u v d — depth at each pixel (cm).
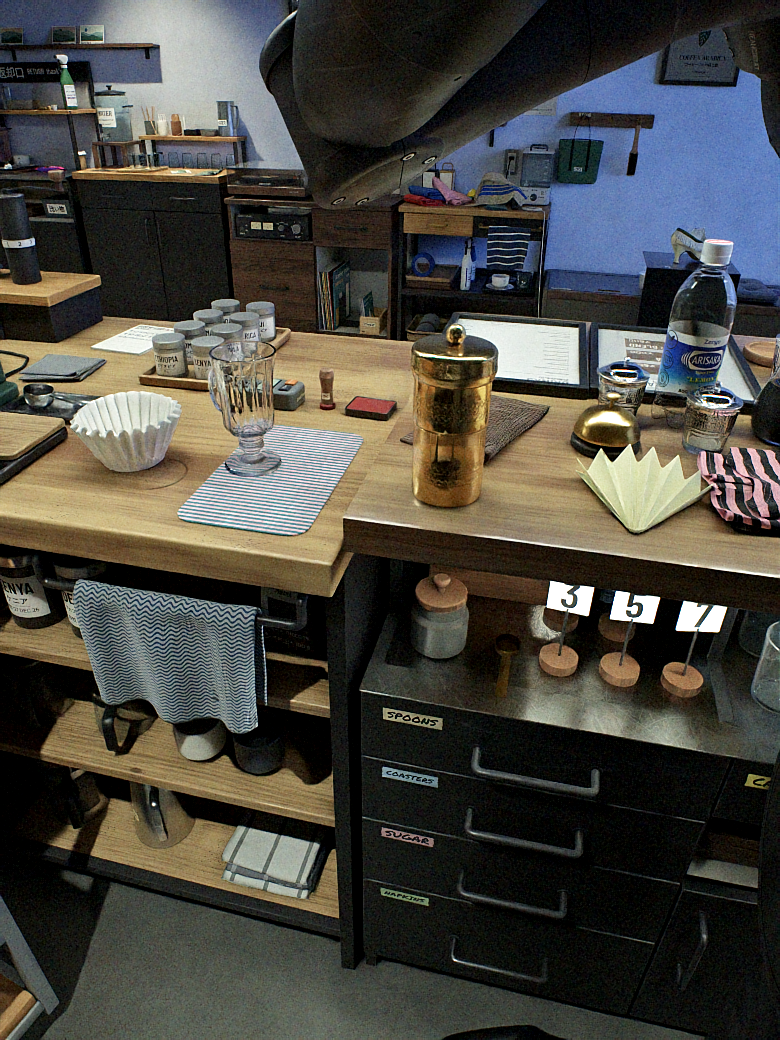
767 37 49.2
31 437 90.3
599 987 107.3
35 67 394.2
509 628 96.1
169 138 385.8
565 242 379.3
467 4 27.4
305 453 92.9
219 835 131.7
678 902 92.8
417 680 87.4
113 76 388.5
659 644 93.7
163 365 112.5
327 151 40.1
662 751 80.0
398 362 123.9
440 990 120.2
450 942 110.2
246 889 122.8
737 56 52.1
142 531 76.8
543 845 87.9
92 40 379.0
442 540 68.9
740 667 90.0
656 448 84.6
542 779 86.7
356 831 106.6
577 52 40.1
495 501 73.4
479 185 349.4
